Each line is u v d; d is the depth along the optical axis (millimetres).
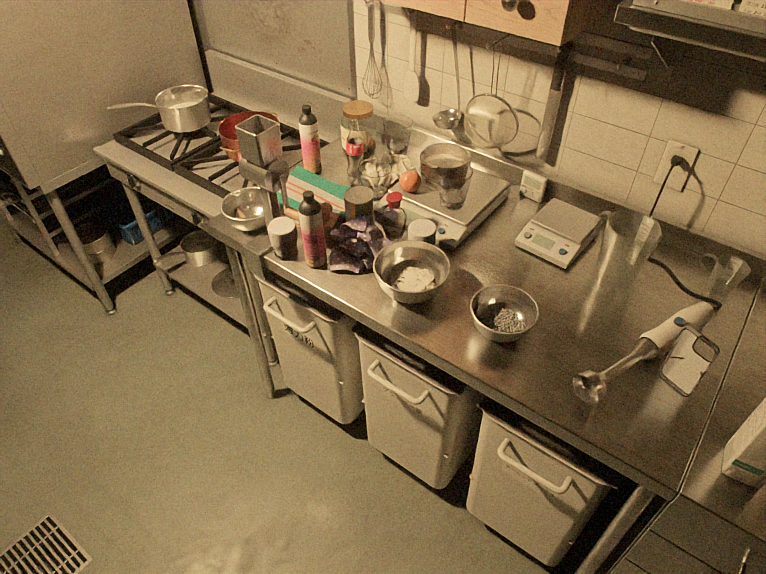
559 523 1400
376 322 1260
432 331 1235
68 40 1782
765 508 945
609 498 1830
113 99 1992
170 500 1834
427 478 1742
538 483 1348
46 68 1765
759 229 1305
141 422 2044
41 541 1743
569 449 1641
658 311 1273
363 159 1733
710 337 1217
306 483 1875
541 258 1403
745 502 953
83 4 1770
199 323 2387
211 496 1843
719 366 1161
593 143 1442
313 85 1960
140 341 2318
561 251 1370
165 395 2128
